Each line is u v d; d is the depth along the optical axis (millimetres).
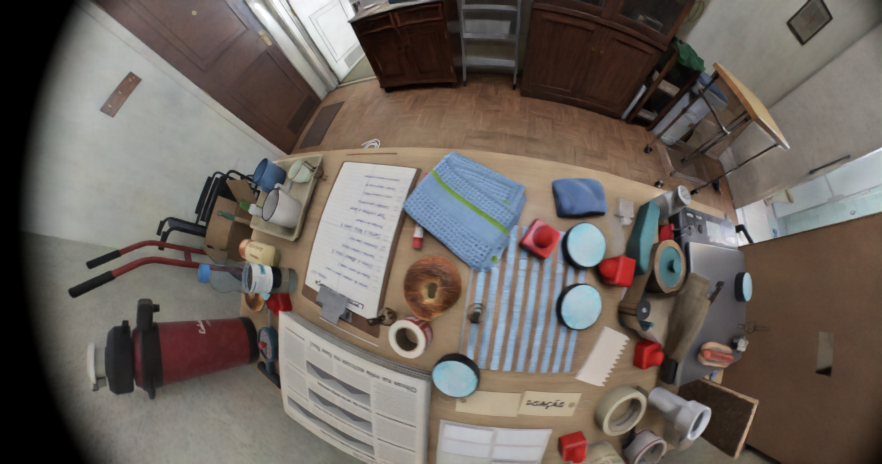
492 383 258
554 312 286
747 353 175
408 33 878
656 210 288
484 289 298
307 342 231
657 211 287
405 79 1298
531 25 776
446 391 233
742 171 966
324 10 858
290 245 323
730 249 245
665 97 1033
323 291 283
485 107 1340
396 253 319
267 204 274
